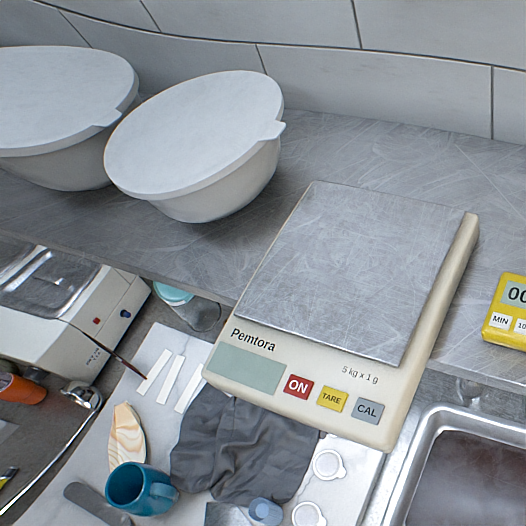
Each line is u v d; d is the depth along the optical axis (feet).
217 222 1.627
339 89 1.790
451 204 1.669
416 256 1.394
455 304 1.483
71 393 2.686
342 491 2.685
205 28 1.640
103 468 2.639
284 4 1.482
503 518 2.732
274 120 1.421
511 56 1.495
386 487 2.805
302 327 1.286
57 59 1.607
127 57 1.874
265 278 1.356
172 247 1.573
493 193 1.697
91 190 1.715
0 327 2.664
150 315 3.295
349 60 1.654
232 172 1.384
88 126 1.430
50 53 1.624
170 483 2.498
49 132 1.409
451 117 1.794
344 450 2.800
